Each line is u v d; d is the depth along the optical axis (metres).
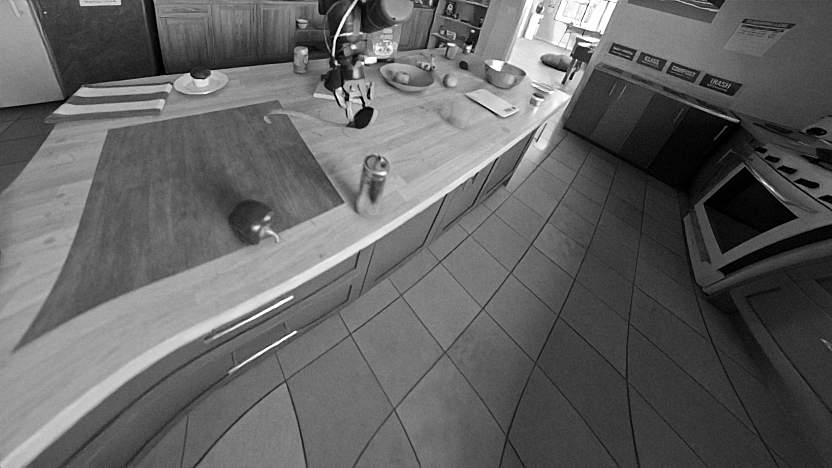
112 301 0.292
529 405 0.741
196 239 0.413
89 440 0.380
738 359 0.960
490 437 0.669
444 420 0.690
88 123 0.597
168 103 0.767
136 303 0.298
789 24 1.653
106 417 0.383
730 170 1.547
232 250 0.413
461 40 4.382
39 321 0.265
